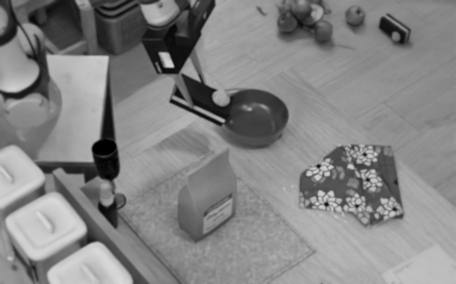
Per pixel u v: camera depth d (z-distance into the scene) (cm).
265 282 190.9
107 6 333.3
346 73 356.1
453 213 204.3
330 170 207.5
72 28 367.1
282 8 370.0
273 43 365.4
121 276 166.4
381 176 209.6
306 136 217.1
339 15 377.0
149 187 206.1
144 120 337.5
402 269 194.5
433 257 196.7
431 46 367.2
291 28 365.3
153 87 348.1
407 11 379.9
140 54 359.1
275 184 207.8
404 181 209.5
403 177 210.3
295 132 217.8
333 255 196.2
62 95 220.4
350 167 206.5
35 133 212.6
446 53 364.9
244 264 193.5
